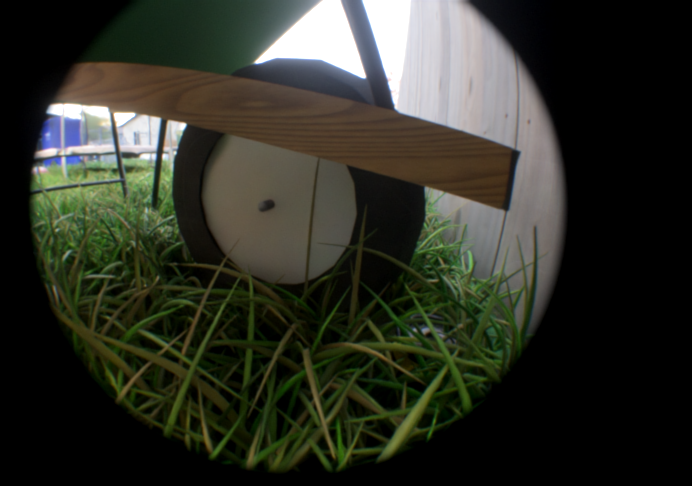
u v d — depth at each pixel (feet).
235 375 0.741
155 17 0.783
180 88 0.543
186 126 0.923
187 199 0.993
